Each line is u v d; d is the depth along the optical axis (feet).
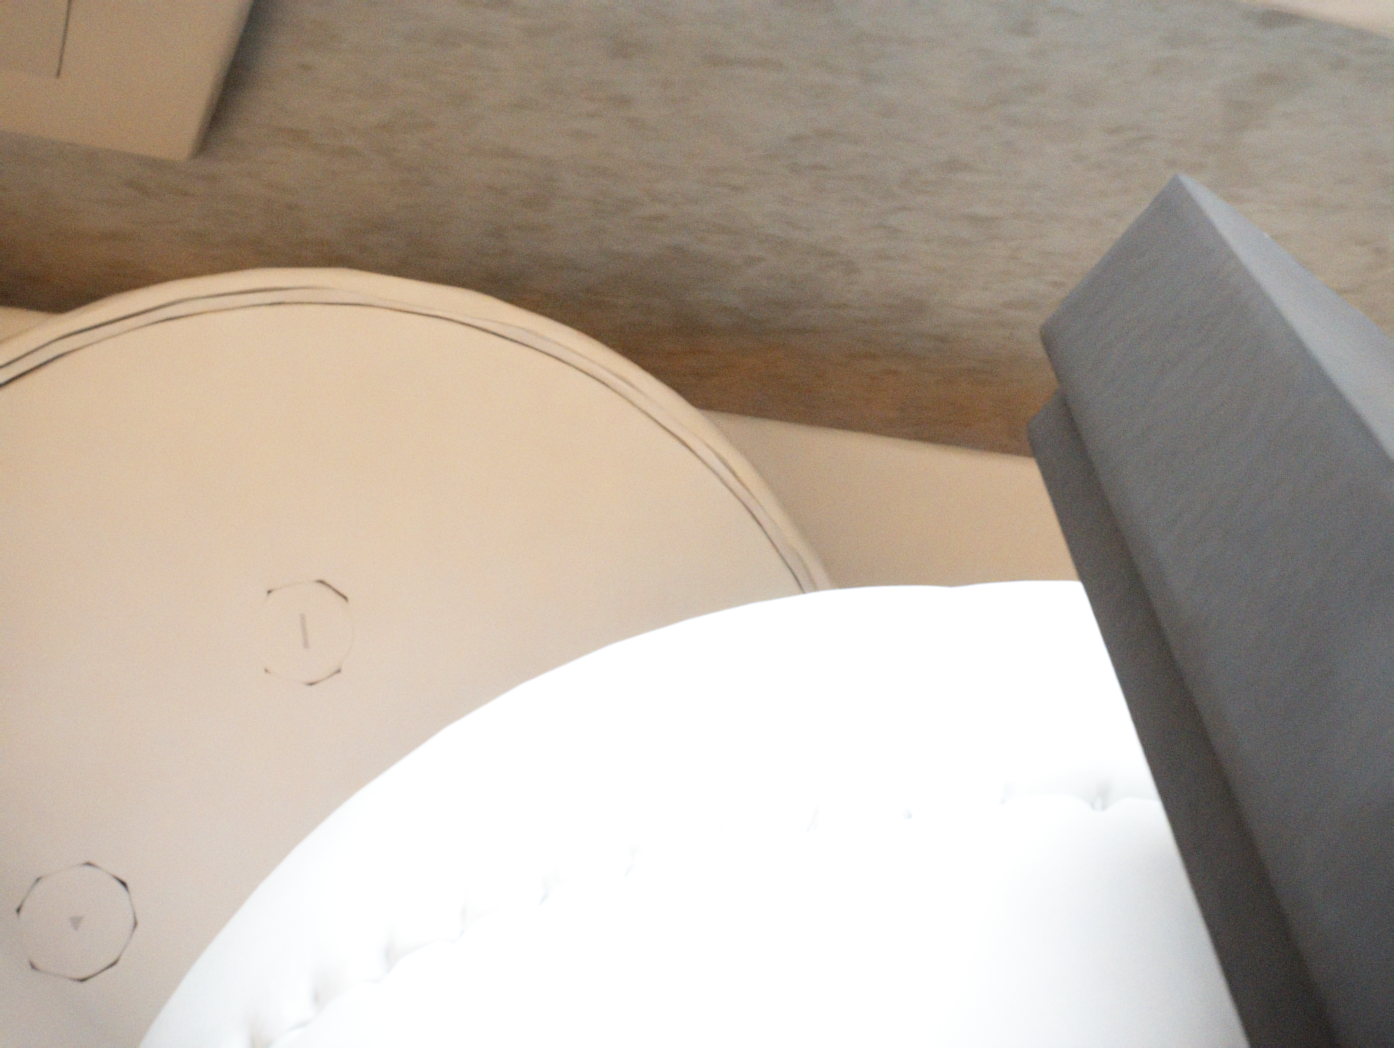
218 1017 0.203
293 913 0.208
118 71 0.828
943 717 0.194
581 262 1.089
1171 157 0.913
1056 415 0.167
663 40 0.824
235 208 1.035
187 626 0.581
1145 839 0.178
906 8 0.786
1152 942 0.169
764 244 1.048
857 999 0.165
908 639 0.210
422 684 0.601
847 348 1.214
